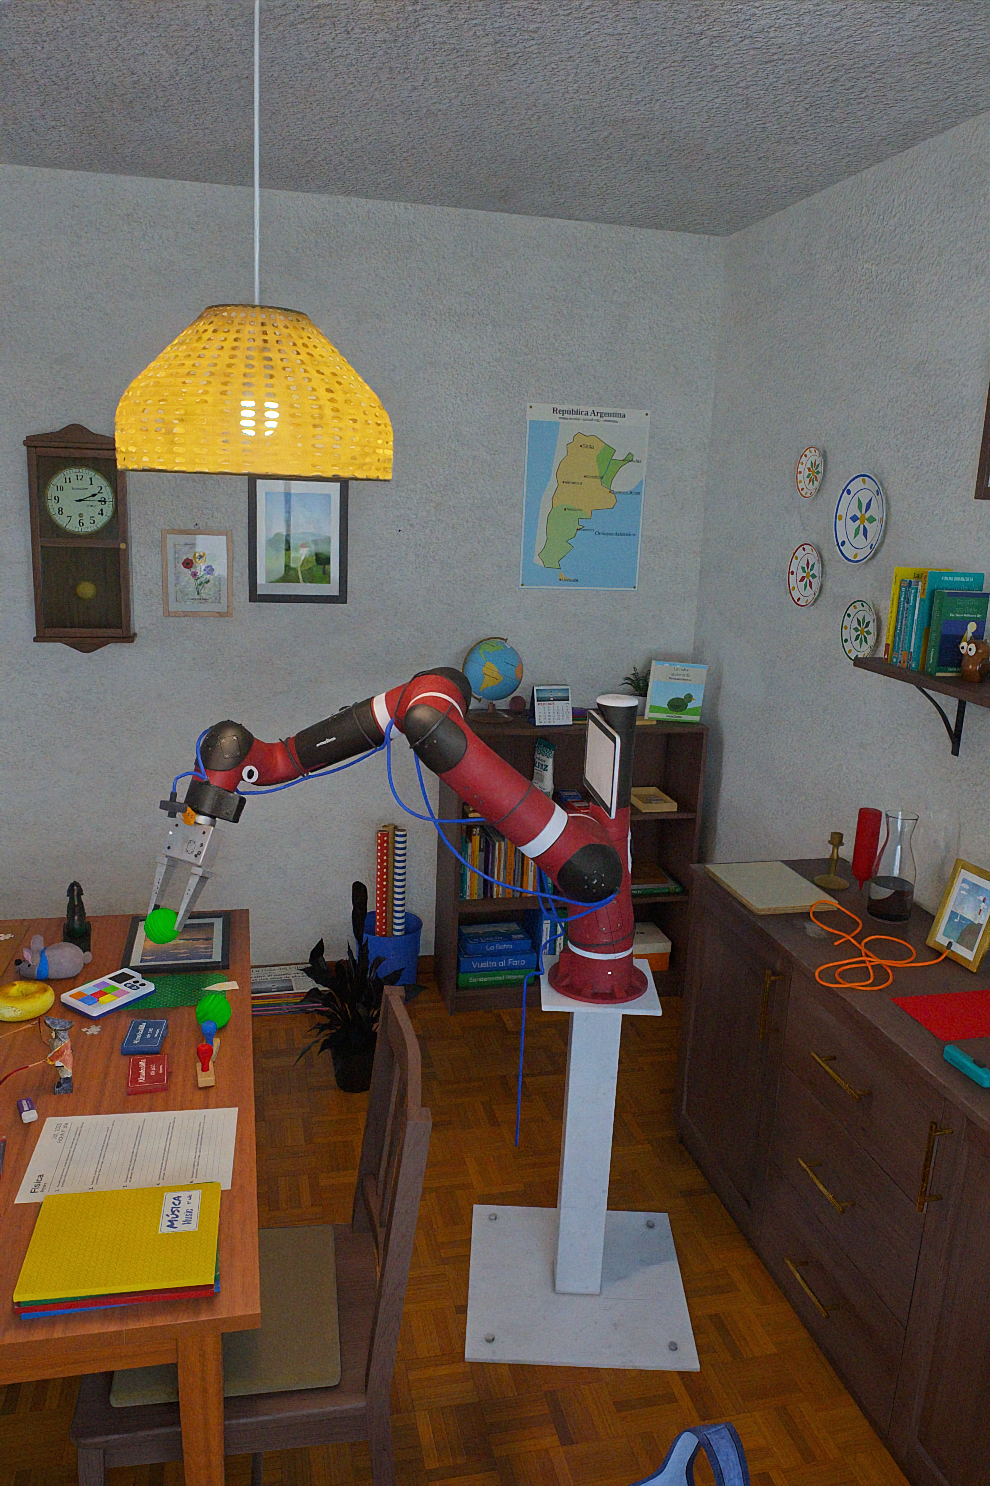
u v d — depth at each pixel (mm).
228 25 2035
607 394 3582
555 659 3758
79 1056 1849
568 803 3652
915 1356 1856
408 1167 1441
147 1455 1485
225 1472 1893
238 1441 1507
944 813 2485
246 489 3386
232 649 3492
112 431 3255
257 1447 1515
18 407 3179
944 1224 1778
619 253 3482
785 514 3197
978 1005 2041
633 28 1977
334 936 3808
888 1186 1936
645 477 3677
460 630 3654
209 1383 1366
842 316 2875
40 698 3388
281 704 3571
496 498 3577
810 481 3042
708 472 3720
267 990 3553
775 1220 2356
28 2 1956
